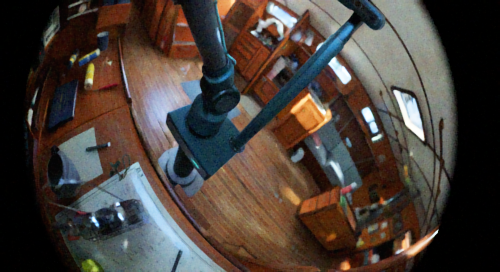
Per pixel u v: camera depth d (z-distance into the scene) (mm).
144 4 1692
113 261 94
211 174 466
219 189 1254
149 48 1710
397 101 632
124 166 262
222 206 1165
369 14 109
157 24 1529
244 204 1305
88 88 240
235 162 1557
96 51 278
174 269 185
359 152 2304
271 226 1302
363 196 1829
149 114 1210
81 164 159
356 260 1236
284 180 1867
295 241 1317
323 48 267
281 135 2256
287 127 2143
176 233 261
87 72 226
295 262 1102
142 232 206
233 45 2691
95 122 242
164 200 296
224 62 327
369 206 1471
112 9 228
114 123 296
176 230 266
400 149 858
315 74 316
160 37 1691
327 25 1202
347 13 590
